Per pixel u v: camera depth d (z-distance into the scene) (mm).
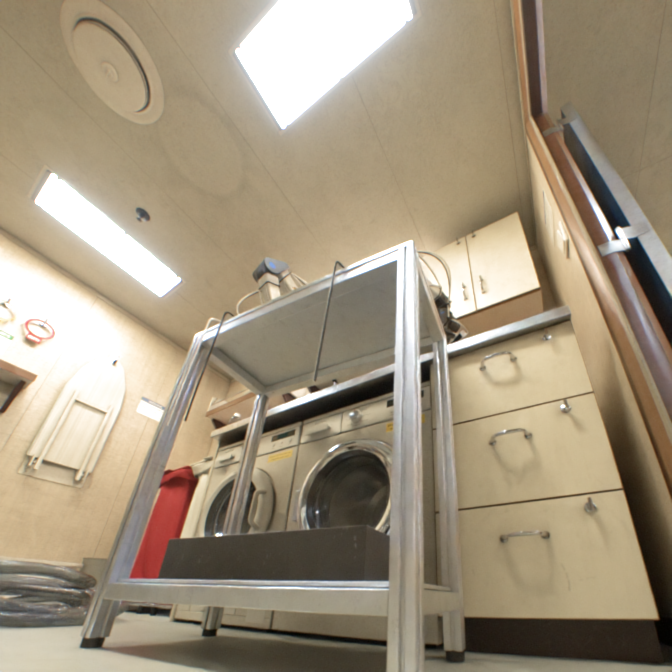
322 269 2010
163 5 1046
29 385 1750
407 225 1756
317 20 1075
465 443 882
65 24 1072
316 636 970
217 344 974
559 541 677
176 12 1061
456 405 946
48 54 1141
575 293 1102
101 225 1718
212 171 1511
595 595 608
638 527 881
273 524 1164
